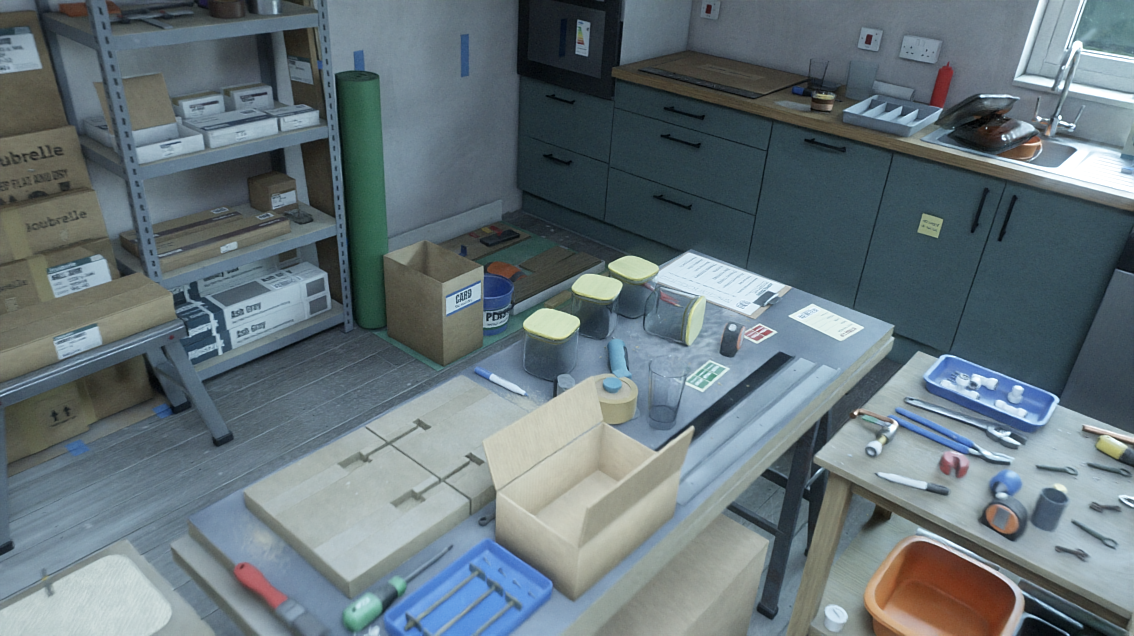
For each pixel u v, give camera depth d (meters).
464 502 1.373
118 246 2.884
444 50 3.766
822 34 3.713
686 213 3.813
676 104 3.648
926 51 3.419
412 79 3.687
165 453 2.693
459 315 3.173
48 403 2.637
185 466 2.645
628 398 1.630
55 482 2.548
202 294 3.074
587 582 1.264
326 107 2.929
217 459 2.682
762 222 3.570
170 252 2.759
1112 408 2.809
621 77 3.740
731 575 1.888
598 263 3.958
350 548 1.272
